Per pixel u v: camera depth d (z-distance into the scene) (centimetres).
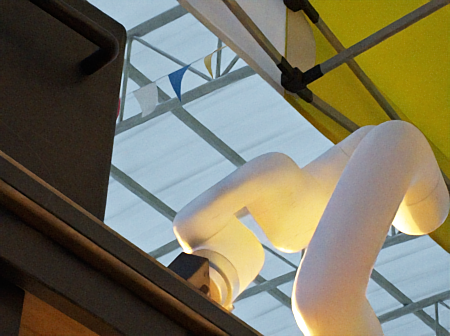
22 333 88.1
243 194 152.4
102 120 98.1
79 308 77.6
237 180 153.1
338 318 133.4
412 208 146.8
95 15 102.4
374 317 139.5
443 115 324.1
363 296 134.9
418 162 140.9
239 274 151.6
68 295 76.9
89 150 95.7
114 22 103.9
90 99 98.0
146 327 82.2
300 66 279.0
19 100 92.3
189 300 84.9
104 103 99.0
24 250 74.9
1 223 74.0
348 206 137.8
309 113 276.8
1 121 90.1
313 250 136.8
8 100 91.4
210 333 86.7
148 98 656.9
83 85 98.0
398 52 306.1
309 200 153.2
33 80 94.2
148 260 82.5
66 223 76.9
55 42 97.6
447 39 306.2
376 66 307.9
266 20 274.2
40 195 75.6
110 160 97.2
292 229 153.5
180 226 153.8
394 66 309.0
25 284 75.5
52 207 76.2
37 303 84.4
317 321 133.6
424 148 142.3
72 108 96.1
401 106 319.0
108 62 97.7
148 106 655.3
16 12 95.7
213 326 86.5
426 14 256.3
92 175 94.9
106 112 98.8
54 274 76.4
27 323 86.8
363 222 136.3
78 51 99.1
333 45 291.0
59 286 76.4
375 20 298.0
